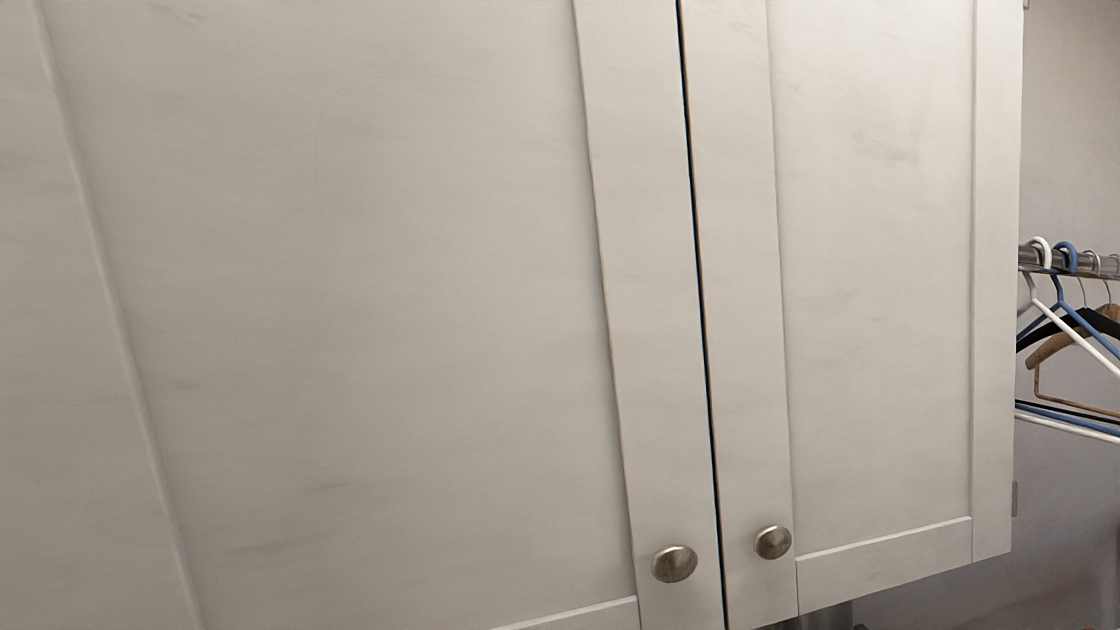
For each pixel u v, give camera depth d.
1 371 0.267
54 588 0.285
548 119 0.379
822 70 0.484
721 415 0.468
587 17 0.378
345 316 0.336
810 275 0.504
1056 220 1.140
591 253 0.405
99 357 0.283
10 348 0.268
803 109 0.479
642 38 0.398
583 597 0.433
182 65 0.289
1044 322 1.162
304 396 0.331
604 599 0.442
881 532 0.590
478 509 0.387
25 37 0.258
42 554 0.281
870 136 0.519
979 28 0.564
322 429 0.337
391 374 0.352
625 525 0.443
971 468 0.647
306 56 0.313
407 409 0.358
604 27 0.385
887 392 0.570
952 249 0.592
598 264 0.408
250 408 0.319
